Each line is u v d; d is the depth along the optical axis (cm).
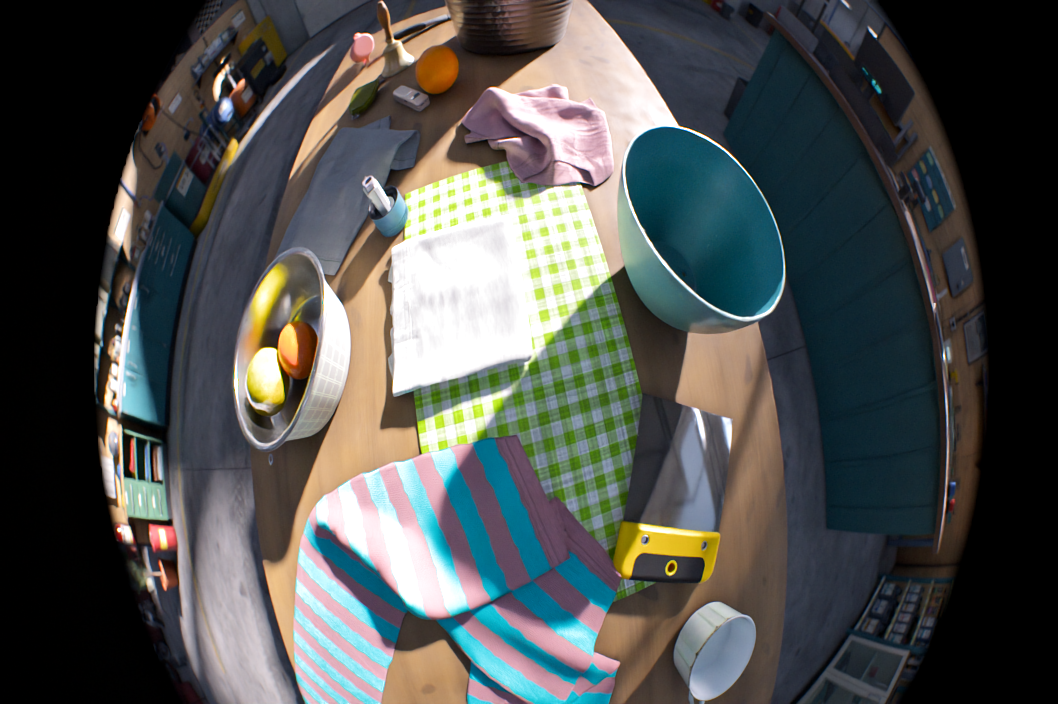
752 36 244.0
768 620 23.1
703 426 27.1
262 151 146.1
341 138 31.1
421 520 25.5
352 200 32.1
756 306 21.5
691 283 31.0
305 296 29.2
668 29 185.9
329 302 24.0
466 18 32.5
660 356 29.7
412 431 27.5
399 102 38.0
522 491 26.2
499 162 34.3
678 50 173.0
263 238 122.2
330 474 26.0
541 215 32.4
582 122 34.9
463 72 39.6
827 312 95.3
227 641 58.9
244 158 148.9
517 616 22.9
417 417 27.6
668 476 26.1
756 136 115.6
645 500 25.7
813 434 106.0
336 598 22.8
